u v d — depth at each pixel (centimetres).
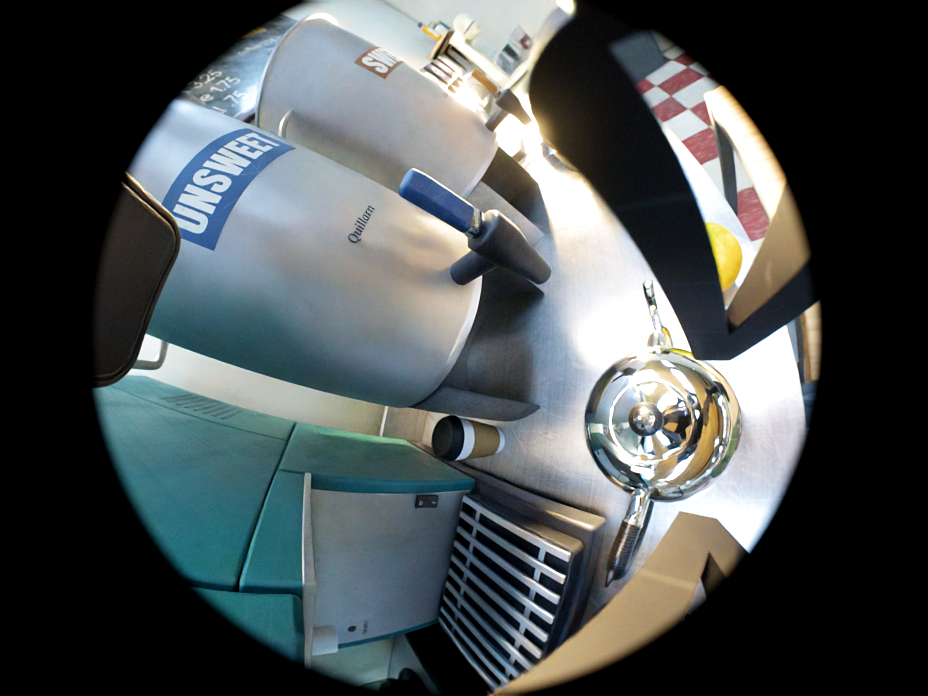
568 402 26.4
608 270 26.8
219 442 15.4
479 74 21.2
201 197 8.3
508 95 23.2
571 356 28.3
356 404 48.8
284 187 11.4
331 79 17.8
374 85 20.0
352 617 14.4
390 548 19.3
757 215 48.4
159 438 10.2
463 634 15.2
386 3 92.1
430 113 24.2
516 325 39.3
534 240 40.7
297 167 12.2
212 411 22.5
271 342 13.5
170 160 6.7
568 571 12.4
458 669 15.5
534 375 32.5
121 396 11.5
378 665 18.7
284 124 18.8
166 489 6.5
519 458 29.2
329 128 22.5
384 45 78.0
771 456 7.9
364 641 13.8
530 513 19.9
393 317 16.1
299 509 11.3
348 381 17.8
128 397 12.3
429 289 17.2
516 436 31.2
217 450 13.8
